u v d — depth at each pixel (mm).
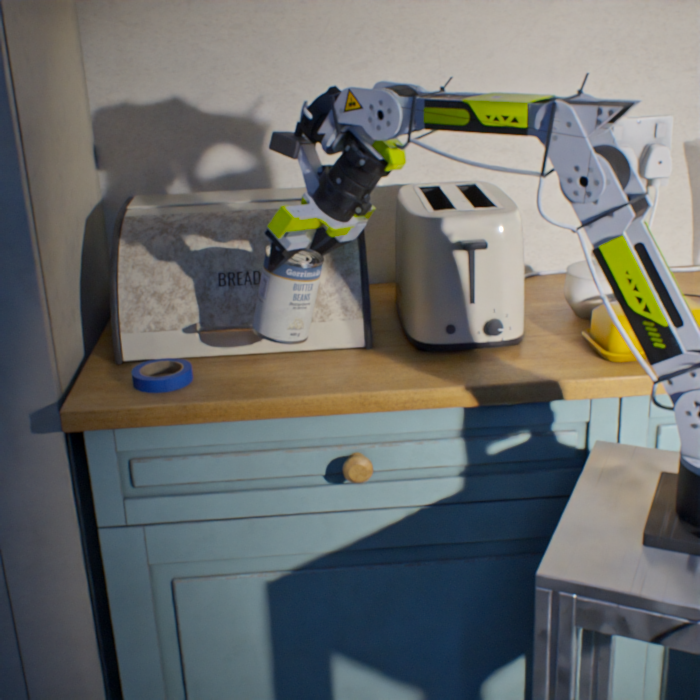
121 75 1516
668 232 1660
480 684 1401
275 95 1541
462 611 1356
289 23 1505
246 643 1352
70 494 1288
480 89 1558
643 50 1553
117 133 1546
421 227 1279
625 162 972
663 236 1661
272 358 1335
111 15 1485
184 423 1209
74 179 1394
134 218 1402
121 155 1558
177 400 1211
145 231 1376
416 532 1306
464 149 1589
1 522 1295
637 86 1572
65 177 1342
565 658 964
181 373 1249
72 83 1418
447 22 1520
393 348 1352
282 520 1287
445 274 1283
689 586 916
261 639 1351
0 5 1095
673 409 1024
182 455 1252
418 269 1295
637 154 1601
